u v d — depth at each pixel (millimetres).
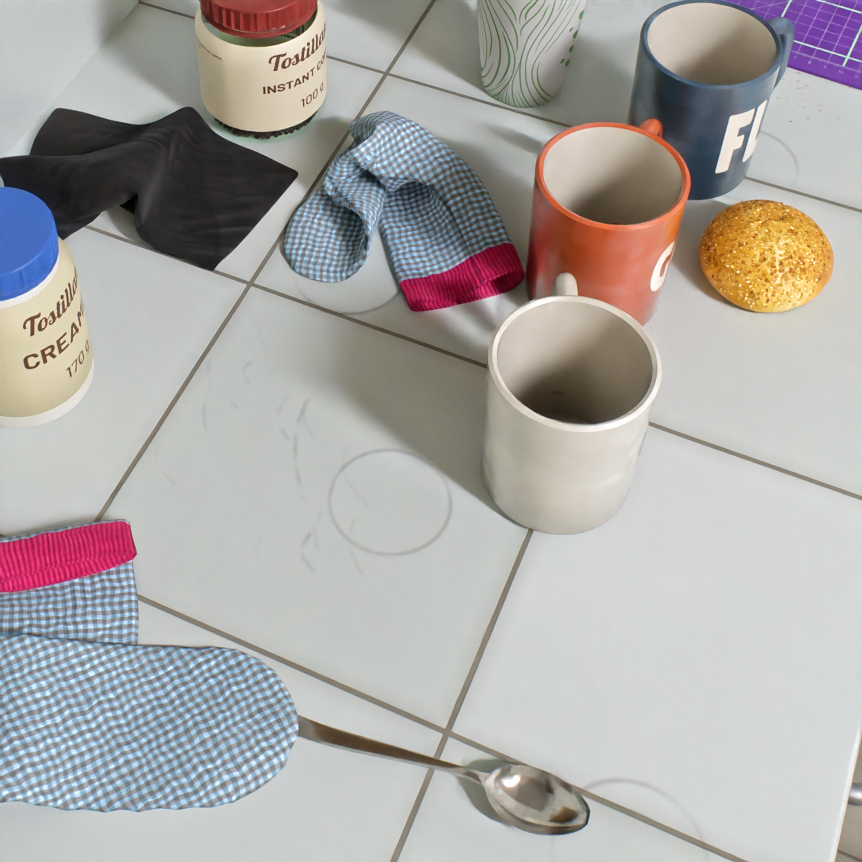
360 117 945
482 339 816
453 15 1014
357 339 819
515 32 896
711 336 813
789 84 955
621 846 624
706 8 869
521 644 690
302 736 660
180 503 748
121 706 667
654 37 871
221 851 628
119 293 847
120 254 868
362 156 857
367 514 741
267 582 716
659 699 669
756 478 749
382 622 699
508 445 693
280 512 743
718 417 776
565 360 743
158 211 877
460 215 855
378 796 642
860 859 1400
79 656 677
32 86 933
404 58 984
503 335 702
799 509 736
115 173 860
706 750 652
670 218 749
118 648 684
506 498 724
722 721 661
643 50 839
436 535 731
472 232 848
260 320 830
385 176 865
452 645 690
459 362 806
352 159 859
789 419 773
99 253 869
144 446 773
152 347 819
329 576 717
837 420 772
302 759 655
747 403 781
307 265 852
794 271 805
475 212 854
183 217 884
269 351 815
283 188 901
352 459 764
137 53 995
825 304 827
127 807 639
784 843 623
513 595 707
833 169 900
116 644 687
